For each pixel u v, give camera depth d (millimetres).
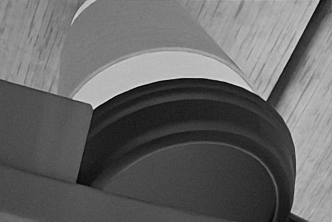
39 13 236
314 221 324
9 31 238
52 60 247
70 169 59
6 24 236
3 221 53
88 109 65
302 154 297
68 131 62
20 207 53
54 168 58
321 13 268
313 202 316
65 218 53
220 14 251
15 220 52
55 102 64
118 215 56
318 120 289
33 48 243
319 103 284
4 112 61
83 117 64
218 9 250
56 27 241
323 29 266
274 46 264
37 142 59
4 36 238
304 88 278
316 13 272
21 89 64
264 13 255
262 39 261
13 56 243
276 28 259
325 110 286
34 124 61
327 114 288
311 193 312
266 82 272
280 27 259
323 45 268
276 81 275
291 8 256
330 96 283
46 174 57
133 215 56
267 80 272
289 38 263
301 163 300
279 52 266
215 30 254
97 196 56
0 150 57
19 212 52
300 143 294
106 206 56
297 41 266
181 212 58
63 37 243
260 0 251
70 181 58
